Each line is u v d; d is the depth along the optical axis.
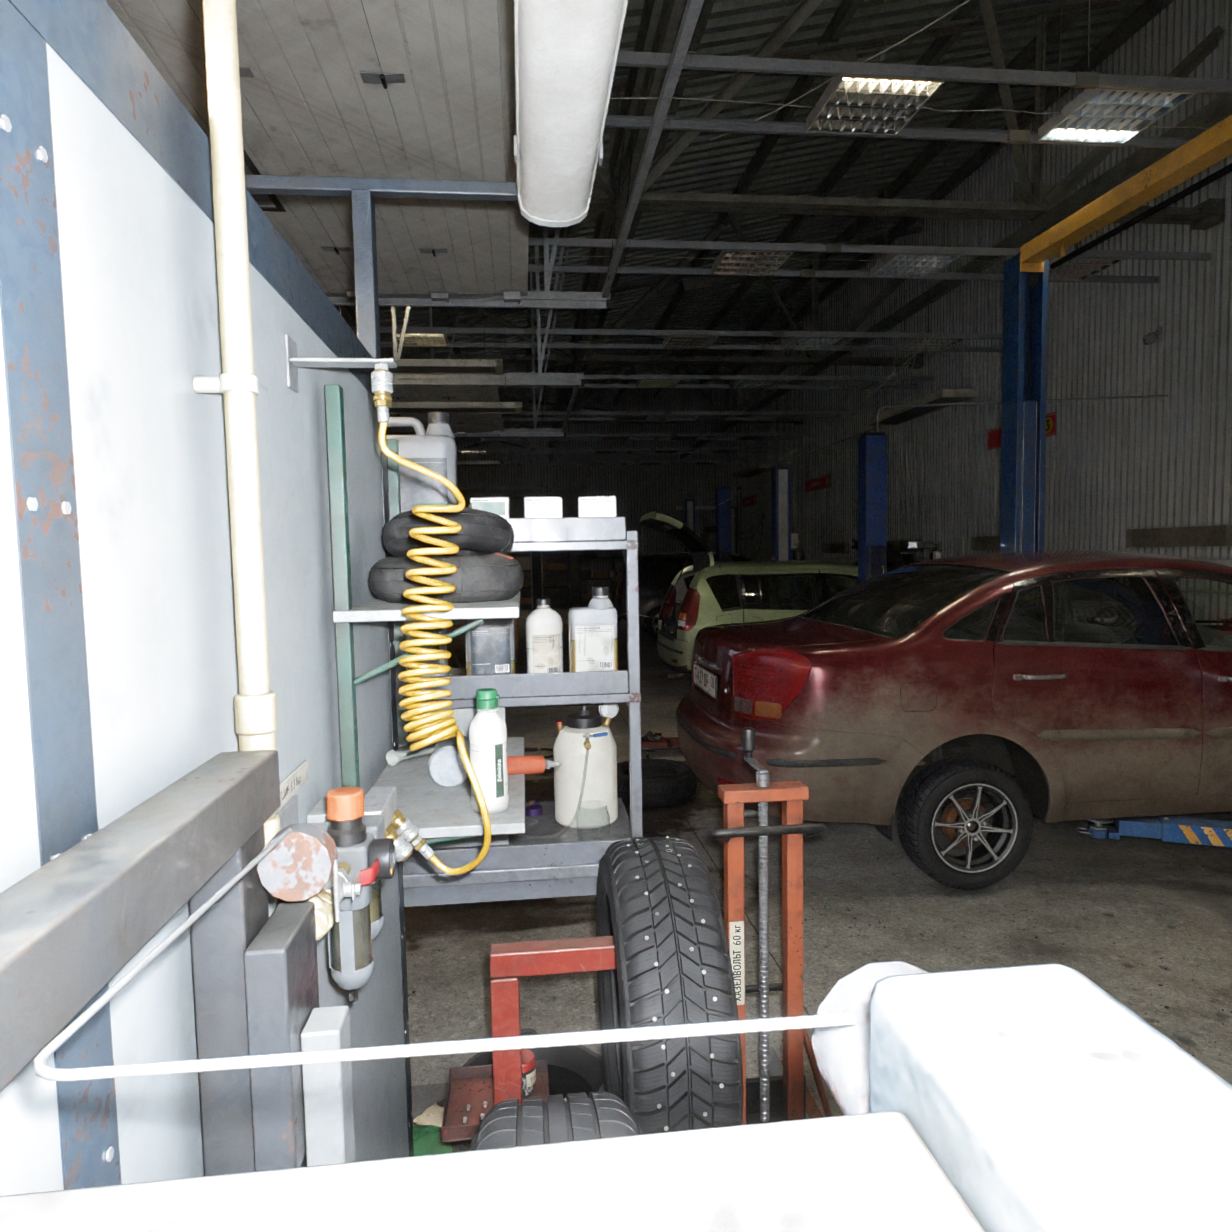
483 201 3.936
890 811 3.674
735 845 1.901
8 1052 0.328
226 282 0.677
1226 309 8.016
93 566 0.519
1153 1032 0.224
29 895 0.394
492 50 2.774
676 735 7.234
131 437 0.575
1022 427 5.937
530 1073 1.634
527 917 3.624
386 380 0.986
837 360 13.113
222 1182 0.209
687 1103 1.218
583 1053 2.184
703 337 10.156
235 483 0.689
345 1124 0.660
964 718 3.658
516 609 1.127
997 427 11.915
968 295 12.583
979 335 10.355
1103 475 9.793
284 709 0.920
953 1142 0.206
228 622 0.753
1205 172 8.217
